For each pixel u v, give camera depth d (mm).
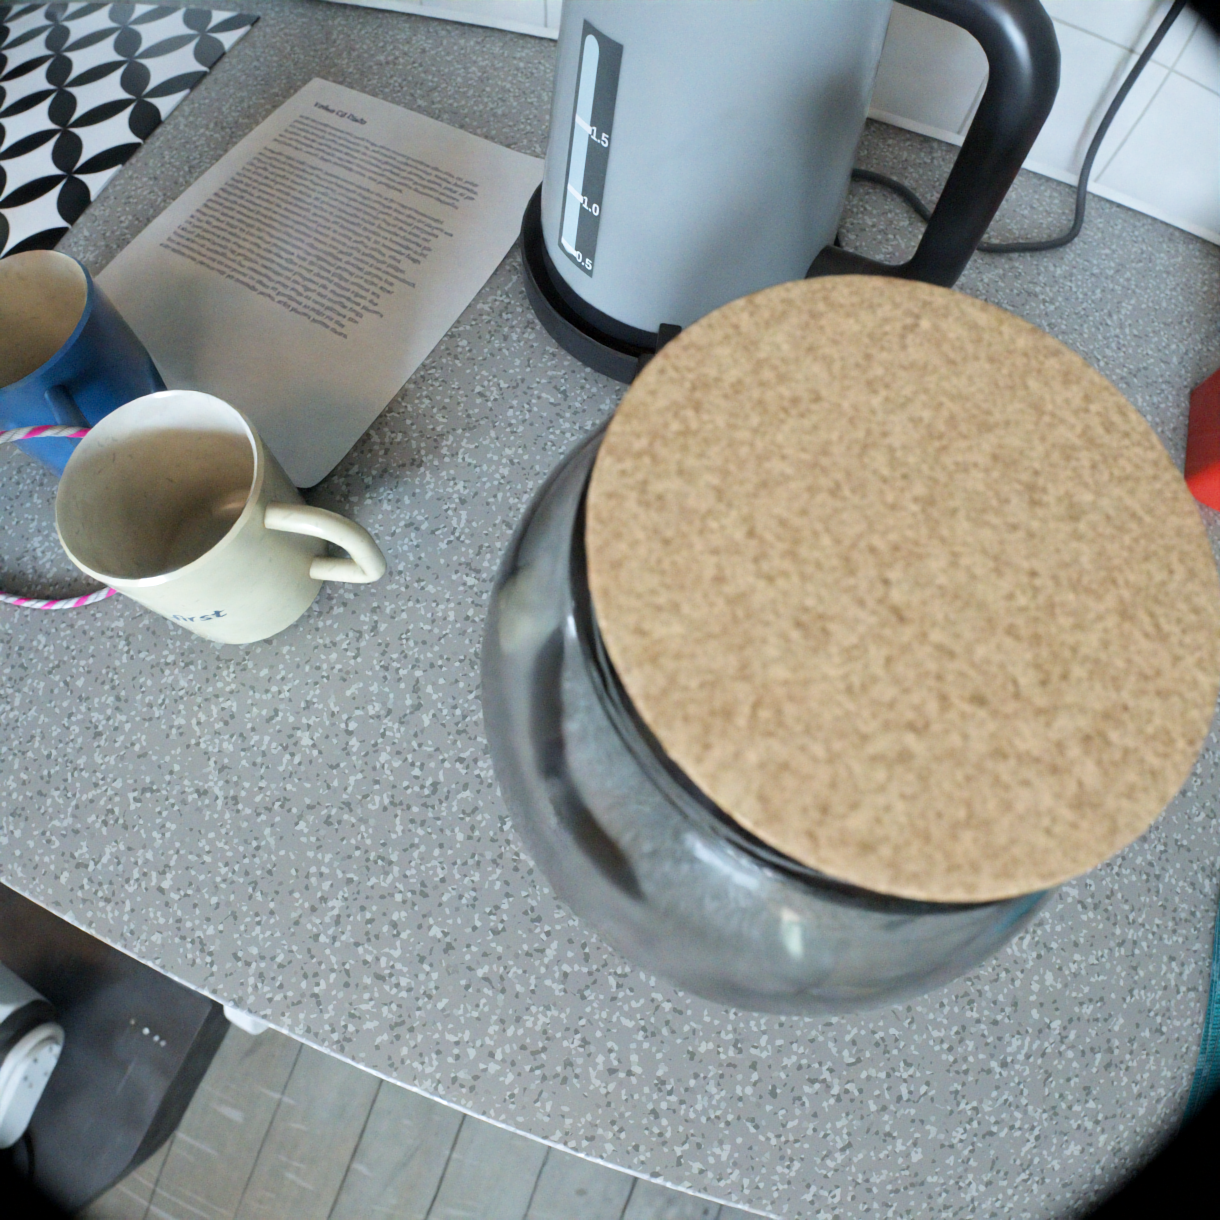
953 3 206
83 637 325
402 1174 961
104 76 480
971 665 120
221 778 304
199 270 407
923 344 145
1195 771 308
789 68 236
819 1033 270
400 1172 962
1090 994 273
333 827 297
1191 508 132
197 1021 888
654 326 349
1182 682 119
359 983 275
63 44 500
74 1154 809
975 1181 247
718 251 306
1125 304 411
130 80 476
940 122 450
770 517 130
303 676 321
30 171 441
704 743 115
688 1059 267
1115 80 377
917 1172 249
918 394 140
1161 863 293
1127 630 122
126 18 510
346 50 487
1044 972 277
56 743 307
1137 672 119
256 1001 271
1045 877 107
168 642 325
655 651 120
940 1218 242
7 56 500
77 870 287
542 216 362
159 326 392
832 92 250
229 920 282
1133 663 120
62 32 508
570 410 374
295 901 286
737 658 120
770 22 221
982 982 276
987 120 230
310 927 283
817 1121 258
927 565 126
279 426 368
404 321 393
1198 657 120
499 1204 948
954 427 137
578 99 277
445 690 319
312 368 381
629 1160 253
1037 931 283
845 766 113
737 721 116
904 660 120
